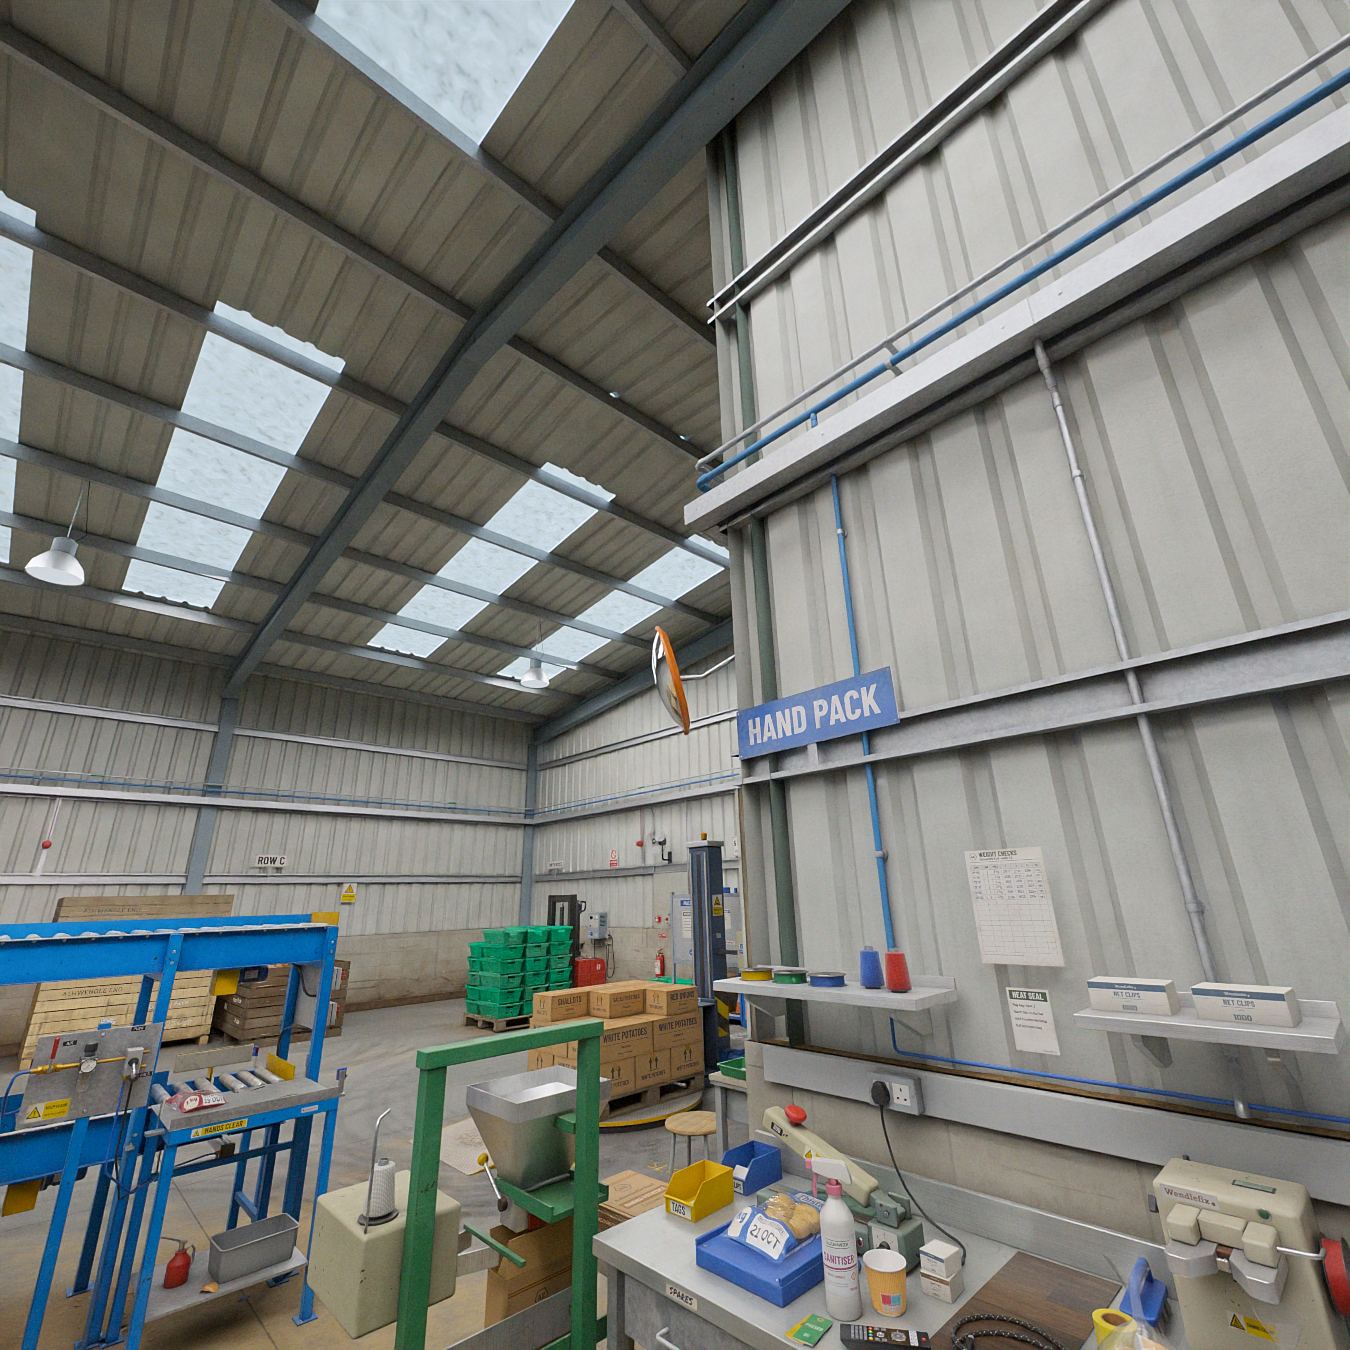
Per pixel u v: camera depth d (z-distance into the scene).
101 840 9.599
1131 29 2.137
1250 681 1.568
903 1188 1.799
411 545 8.682
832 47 3.239
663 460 7.726
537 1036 1.822
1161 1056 1.436
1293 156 1.593
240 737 11.140
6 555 8.054
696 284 5.354
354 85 4.041
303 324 5.704
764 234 3.316
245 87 4.085
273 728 11.527
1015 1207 1.605
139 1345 2.702
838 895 2.247
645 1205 2.169
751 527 3.047
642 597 10.210
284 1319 2.846
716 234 3.613
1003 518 2.118
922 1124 1.836
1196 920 1.521
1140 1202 1.472
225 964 3.391
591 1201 1.813
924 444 2.404
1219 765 1.580
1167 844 1.621
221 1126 2.797
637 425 6.958
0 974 2.849
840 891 2.251
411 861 12.592
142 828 9.953
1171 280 1.836
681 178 4.500
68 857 9.314
